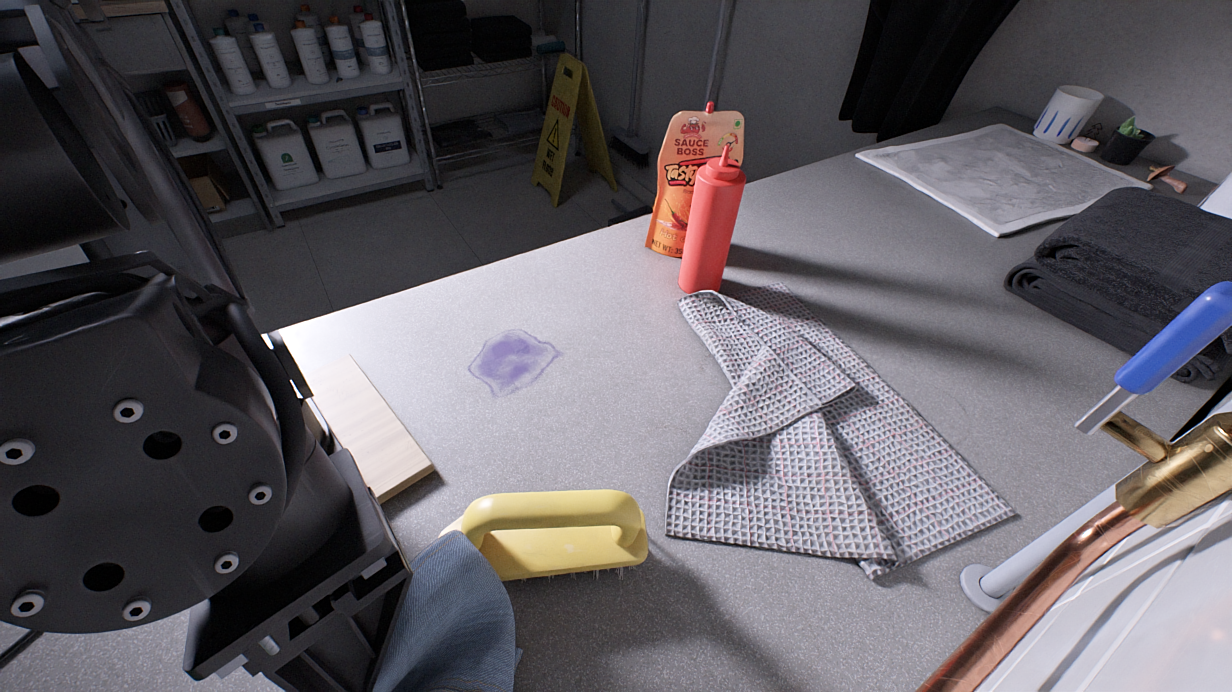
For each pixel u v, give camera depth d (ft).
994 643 0.787
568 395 1.807
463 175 9.005
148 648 1.219
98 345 0.360
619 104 8.210
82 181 0.512
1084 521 1.091
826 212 2.758
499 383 1.834
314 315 6.355
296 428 0.532
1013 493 1.595
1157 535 1.043
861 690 1.210
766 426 1.700
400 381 1.824
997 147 3.393
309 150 8.531
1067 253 2.095
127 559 0.392
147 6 5.478
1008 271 2.433
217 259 1.183
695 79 6.613
